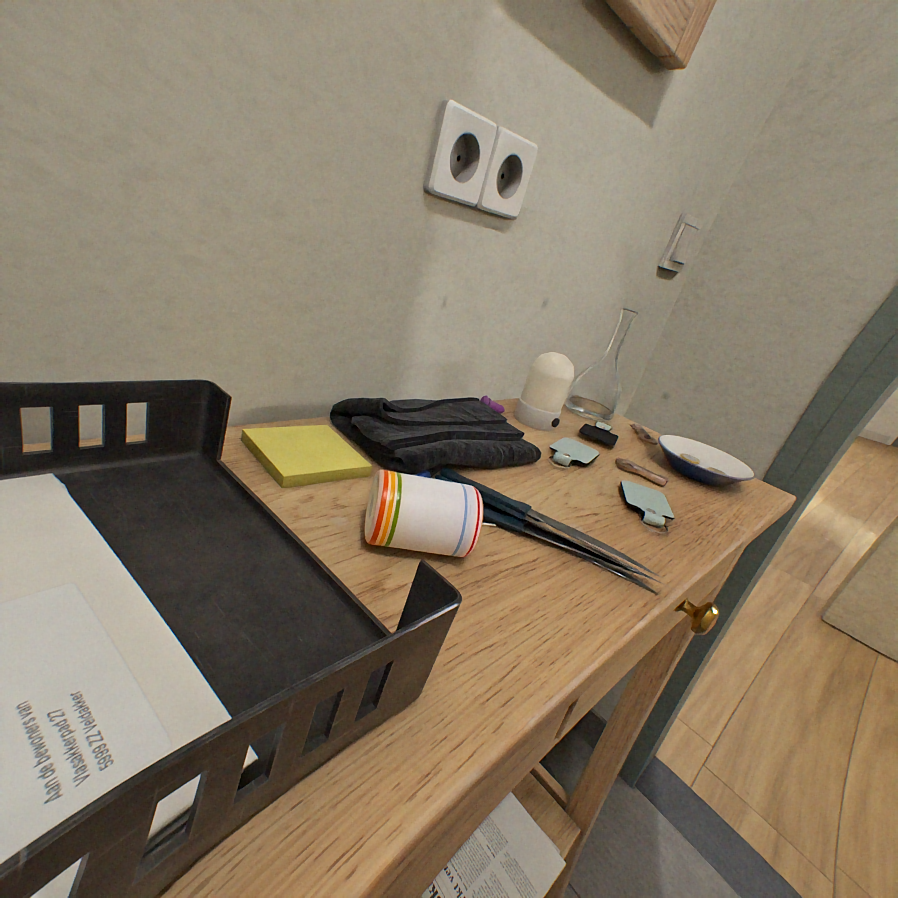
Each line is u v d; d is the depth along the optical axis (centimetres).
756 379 95.8
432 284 56.4
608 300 84.7
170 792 15.5
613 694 122.1
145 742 20.2
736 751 139.6
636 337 98.4
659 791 122.7
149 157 34.9
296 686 17.6
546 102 56.2
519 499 47.4
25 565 26.1
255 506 34.8
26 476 32.5
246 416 48.0
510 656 29.9
